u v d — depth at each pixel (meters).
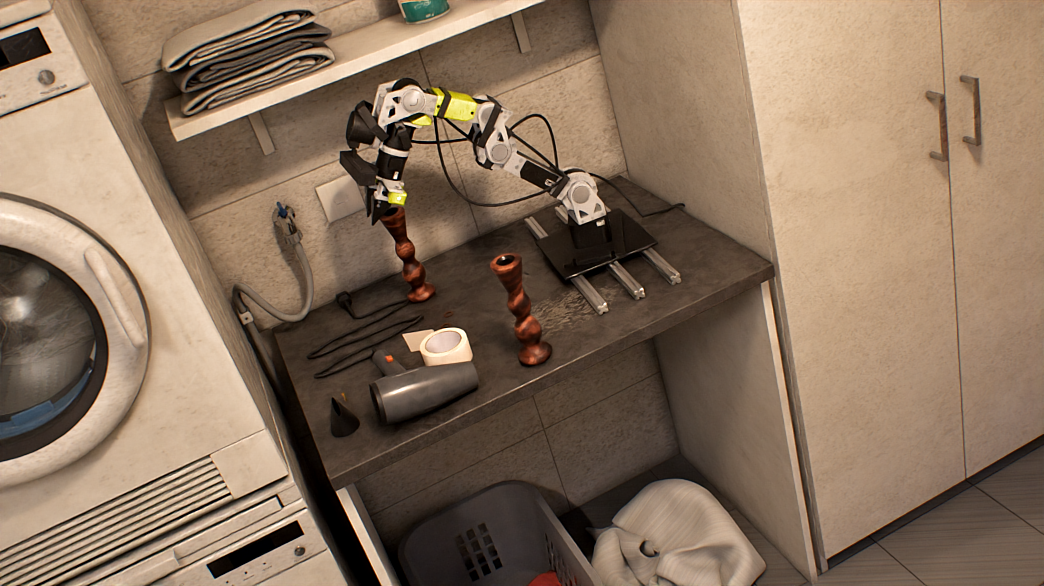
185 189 1.932
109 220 1.349
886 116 1.787
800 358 1.933
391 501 2.410
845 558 2.271
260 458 1.580
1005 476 2.352
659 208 2.100
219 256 2.009
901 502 2.236
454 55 2.046
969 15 1.774
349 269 2.134
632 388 2.580
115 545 1.539
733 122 1.747
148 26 1.796
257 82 1.695
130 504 1.523
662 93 1.965
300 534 1.660
